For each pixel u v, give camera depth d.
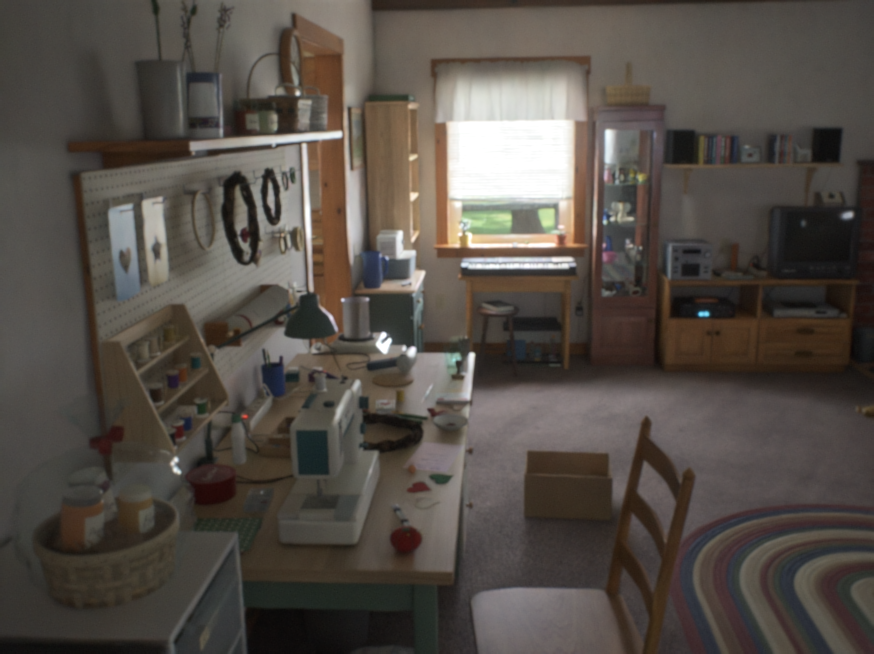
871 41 5.869
